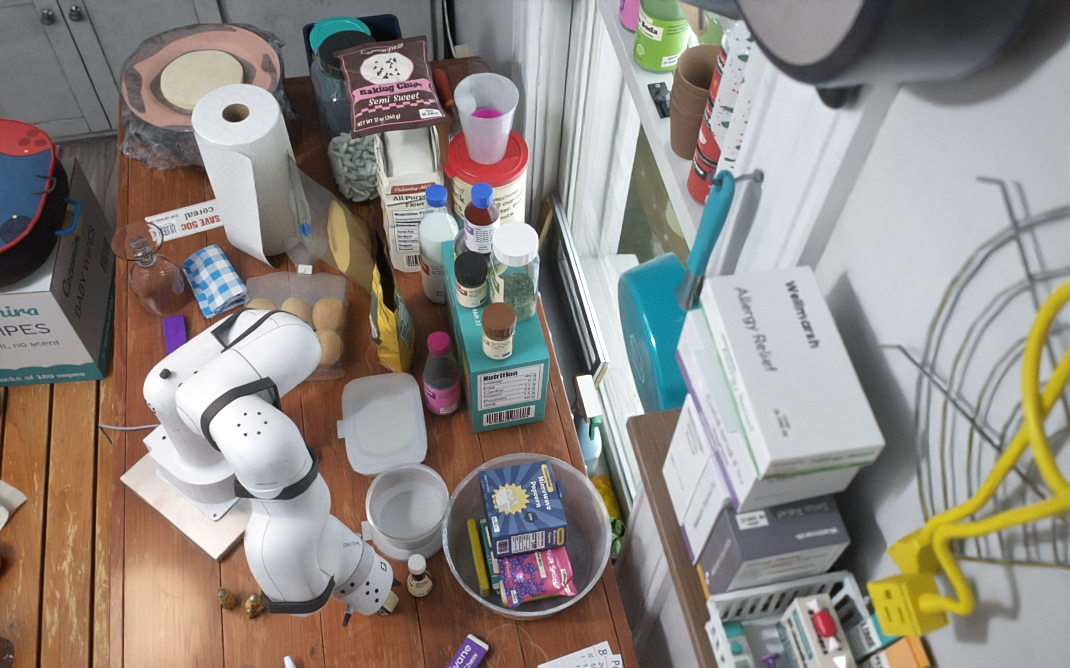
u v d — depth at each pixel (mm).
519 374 1447
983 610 618
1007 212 515
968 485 598
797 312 687
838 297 743
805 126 714
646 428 891
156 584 1425
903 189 633
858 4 450
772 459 625
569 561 1429
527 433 1571
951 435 623
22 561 1765
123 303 1690
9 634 1694
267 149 1560
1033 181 510
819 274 768
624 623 1409
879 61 475
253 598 1371
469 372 1437
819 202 705
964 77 553
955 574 562
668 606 1417
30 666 1665
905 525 699
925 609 594
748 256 863
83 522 1809
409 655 1378
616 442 1861
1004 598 593
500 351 1396
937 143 588
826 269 755
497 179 1541
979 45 467
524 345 1438
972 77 546
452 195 1624
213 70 1791
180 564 1442
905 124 619
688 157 1249
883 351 690
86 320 1893
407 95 1517
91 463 1873
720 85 959
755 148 807
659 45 1297
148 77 1783
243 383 1109
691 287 900
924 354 621
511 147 1579
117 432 1556
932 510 660
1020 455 519
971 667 641
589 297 1830
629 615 1604
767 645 786
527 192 1997
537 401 1527
